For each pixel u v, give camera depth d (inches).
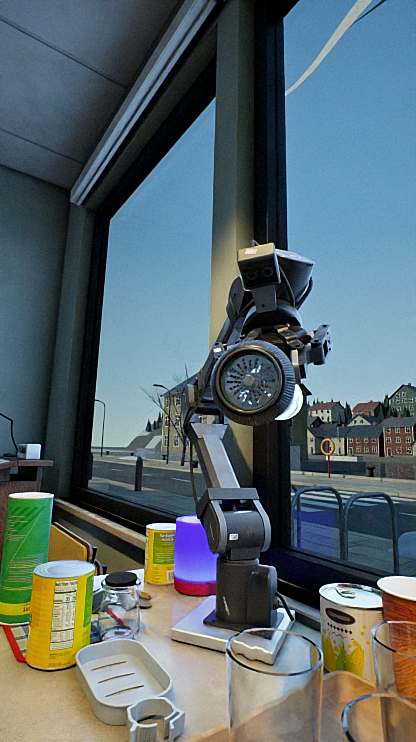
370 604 18.93
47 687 16.82
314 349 15.41
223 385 12.03
